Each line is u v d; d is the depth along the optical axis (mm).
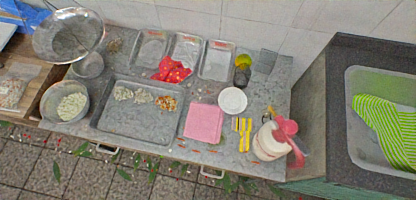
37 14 990
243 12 869
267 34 950
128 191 1481
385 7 721
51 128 909
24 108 924
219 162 851
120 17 1060
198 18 953
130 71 1015
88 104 894
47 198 1467
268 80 992
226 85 984
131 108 941
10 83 932
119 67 1024
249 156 859
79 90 946
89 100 912
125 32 1105
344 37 847
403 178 691
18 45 1053
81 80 998
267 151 719
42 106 867
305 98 1043
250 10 852
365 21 785
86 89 884
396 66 854
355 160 713
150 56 1046
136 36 1095
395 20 756
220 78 997
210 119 915
